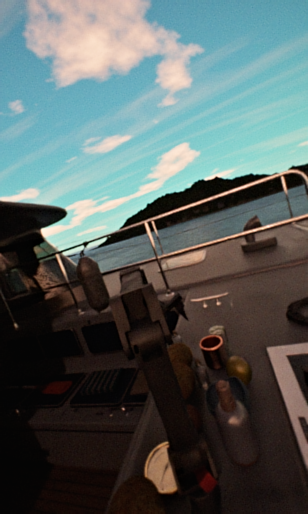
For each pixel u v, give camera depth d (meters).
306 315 0.905
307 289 1.104
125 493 0.418
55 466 1.675
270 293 1.192
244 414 0.465
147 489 0.423
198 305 1.349
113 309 0.387
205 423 0.597
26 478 1.653
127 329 0.380
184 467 0.411
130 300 0.406
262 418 0.560
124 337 0.378
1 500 1.553
